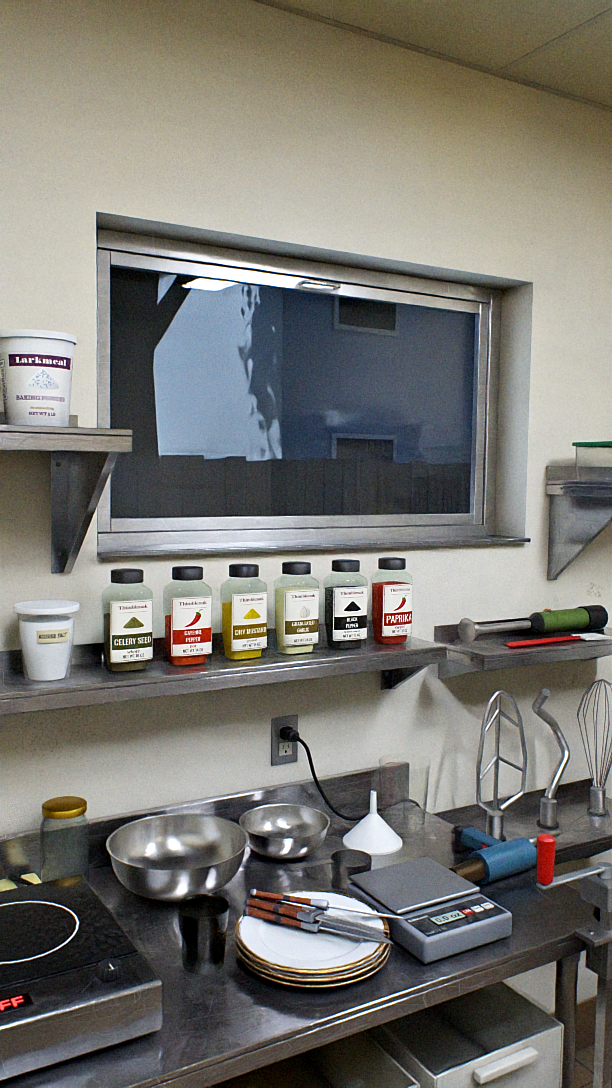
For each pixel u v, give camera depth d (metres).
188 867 1.869
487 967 1.538
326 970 1.431
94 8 1.788
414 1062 1.590
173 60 1.877
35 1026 1.217
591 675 2.648
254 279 2.147
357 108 2.109
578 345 2.526
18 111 1.729
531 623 2.406
